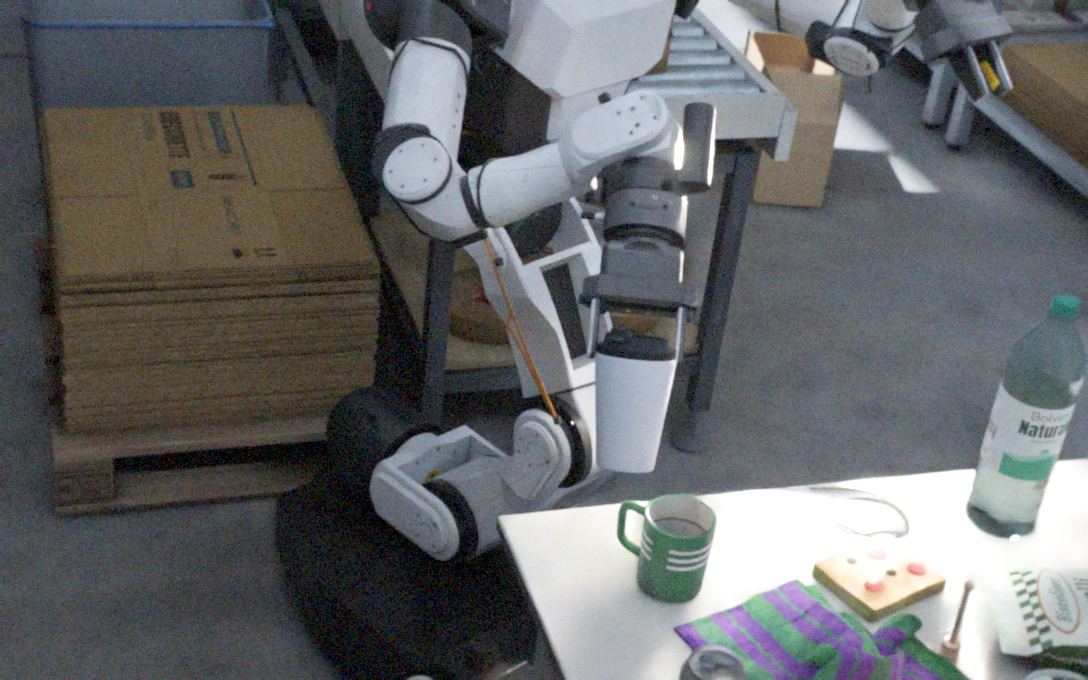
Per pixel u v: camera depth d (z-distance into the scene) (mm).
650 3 2133
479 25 1988
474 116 2230
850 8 2216
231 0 3726
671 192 1770
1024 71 4570
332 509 2814
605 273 1753
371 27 2032
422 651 2557
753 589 1871
